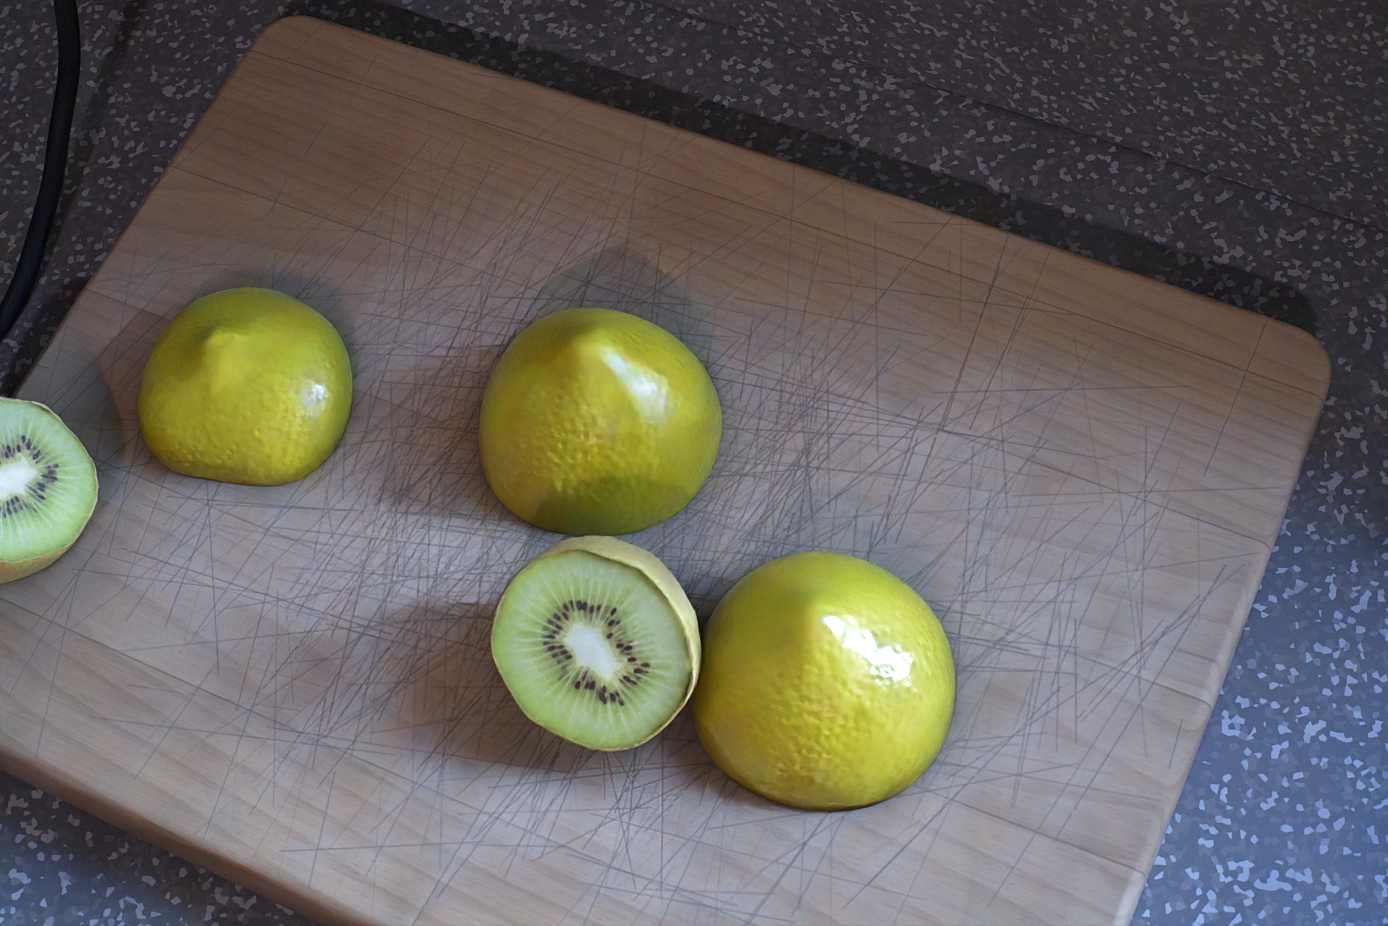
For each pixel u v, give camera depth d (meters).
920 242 0.551
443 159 0.579
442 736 0.497
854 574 0.477
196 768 0.499
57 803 0.522
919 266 0.547
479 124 0.584
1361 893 0.478
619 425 0.501
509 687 0.476
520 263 0.560
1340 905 0.477
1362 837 0.484
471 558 0.519
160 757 0.501
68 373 0.558
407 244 0.567
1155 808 0.471
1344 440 0.535
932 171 0.589
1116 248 0.571
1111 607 0.496
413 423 0.539
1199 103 0.556
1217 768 0.497
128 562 0.528
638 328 0.513
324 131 0.589
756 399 0.533
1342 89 0.526
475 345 0.549
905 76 0.602
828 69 0.610
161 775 0.499
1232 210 0.573
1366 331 0.550
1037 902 0.463
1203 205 0.575
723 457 0.526
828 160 0.594
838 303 0.544
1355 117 0.532
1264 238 0.568
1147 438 0.517
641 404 0.502
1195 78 0.548
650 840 0.479
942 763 0.481
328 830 0.488
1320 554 0.521
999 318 0.537
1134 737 0.480
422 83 0.593
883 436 0.524
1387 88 0.519
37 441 0.518
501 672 0.475
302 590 0.519
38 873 0.513
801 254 0.553
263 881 0.486
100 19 0.649
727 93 0.609
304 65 0.601
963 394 0.528
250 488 0.535
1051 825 0.471
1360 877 0.480
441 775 0.492
